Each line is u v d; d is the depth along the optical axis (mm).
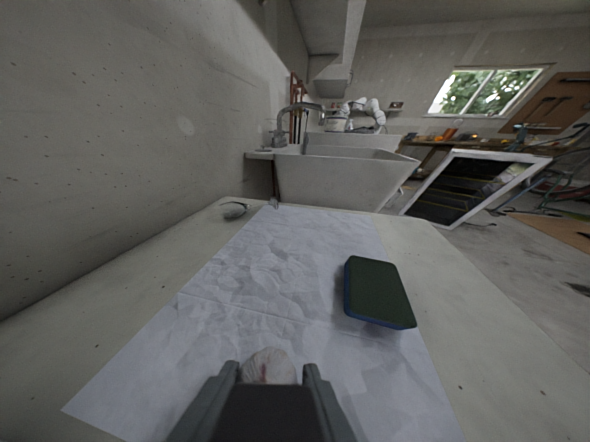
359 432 102
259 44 487
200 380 121
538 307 795
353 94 2489
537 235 1403
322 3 612
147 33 223
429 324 163
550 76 1965
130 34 207
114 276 202
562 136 2354
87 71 180
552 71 1934
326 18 691
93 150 199
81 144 188
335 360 134
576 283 939
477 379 127
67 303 170
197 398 76
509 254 1157
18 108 146
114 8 189
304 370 109
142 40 220
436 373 129
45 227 177
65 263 198
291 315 166
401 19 1809
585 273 1013
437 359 138
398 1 1568
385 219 364
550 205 2073
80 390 115
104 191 218
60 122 170
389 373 128
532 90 2080
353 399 115
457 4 1578
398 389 120
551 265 1068
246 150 556
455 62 2037
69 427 101
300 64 919
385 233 312
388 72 2229
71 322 154
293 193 641
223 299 179
